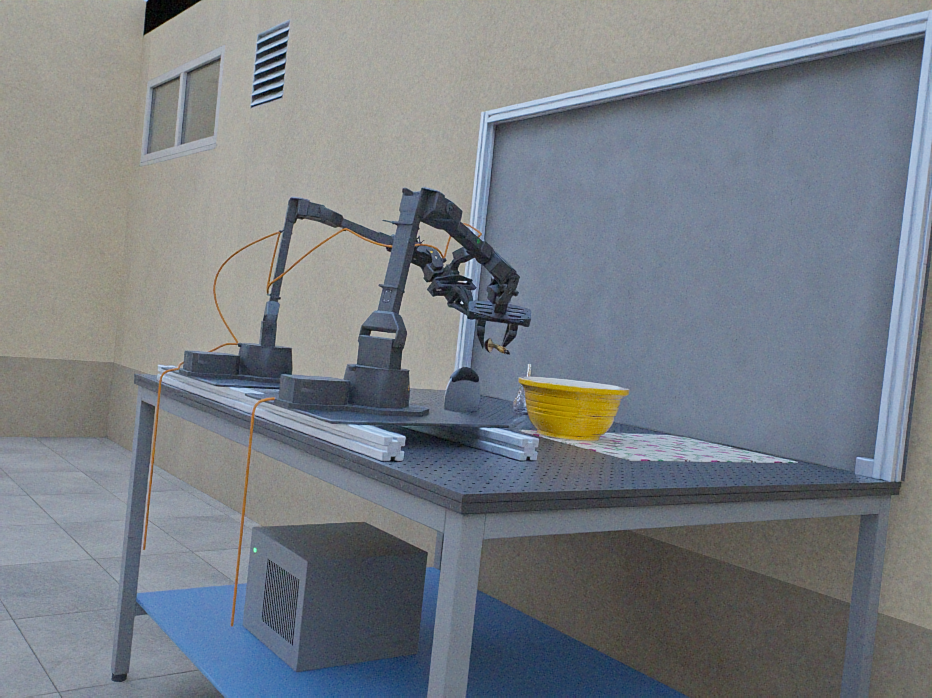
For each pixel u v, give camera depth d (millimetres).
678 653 2373
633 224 2535
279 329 4400
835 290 2024
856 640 1867
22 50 6017
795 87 2142
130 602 2489
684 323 2364
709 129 2340
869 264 1955
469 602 1247
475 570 1249
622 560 2548
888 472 1845
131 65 6438
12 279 6095
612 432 2247
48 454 5677
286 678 2057
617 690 2191
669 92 2470
